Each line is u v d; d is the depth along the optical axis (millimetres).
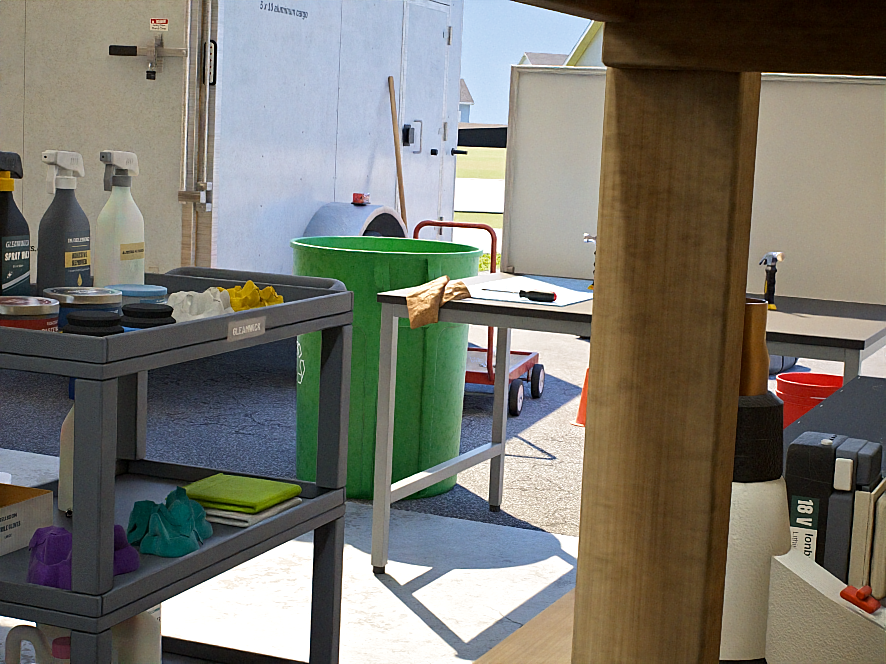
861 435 1833
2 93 6251
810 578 954
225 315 2406
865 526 1172
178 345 2283
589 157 4762
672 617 743
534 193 4844
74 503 2147
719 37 689
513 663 1036
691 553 736
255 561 4280
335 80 7158
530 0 606
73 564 2158
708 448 728
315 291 2838
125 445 2987
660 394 735
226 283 2903
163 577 2303
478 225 6348
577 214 4795
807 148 4502
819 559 1183
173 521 2519
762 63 682
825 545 1181
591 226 4781
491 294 4192
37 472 5188
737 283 732
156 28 6019
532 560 4421
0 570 2355
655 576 745
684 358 729
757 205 4575
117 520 2673
